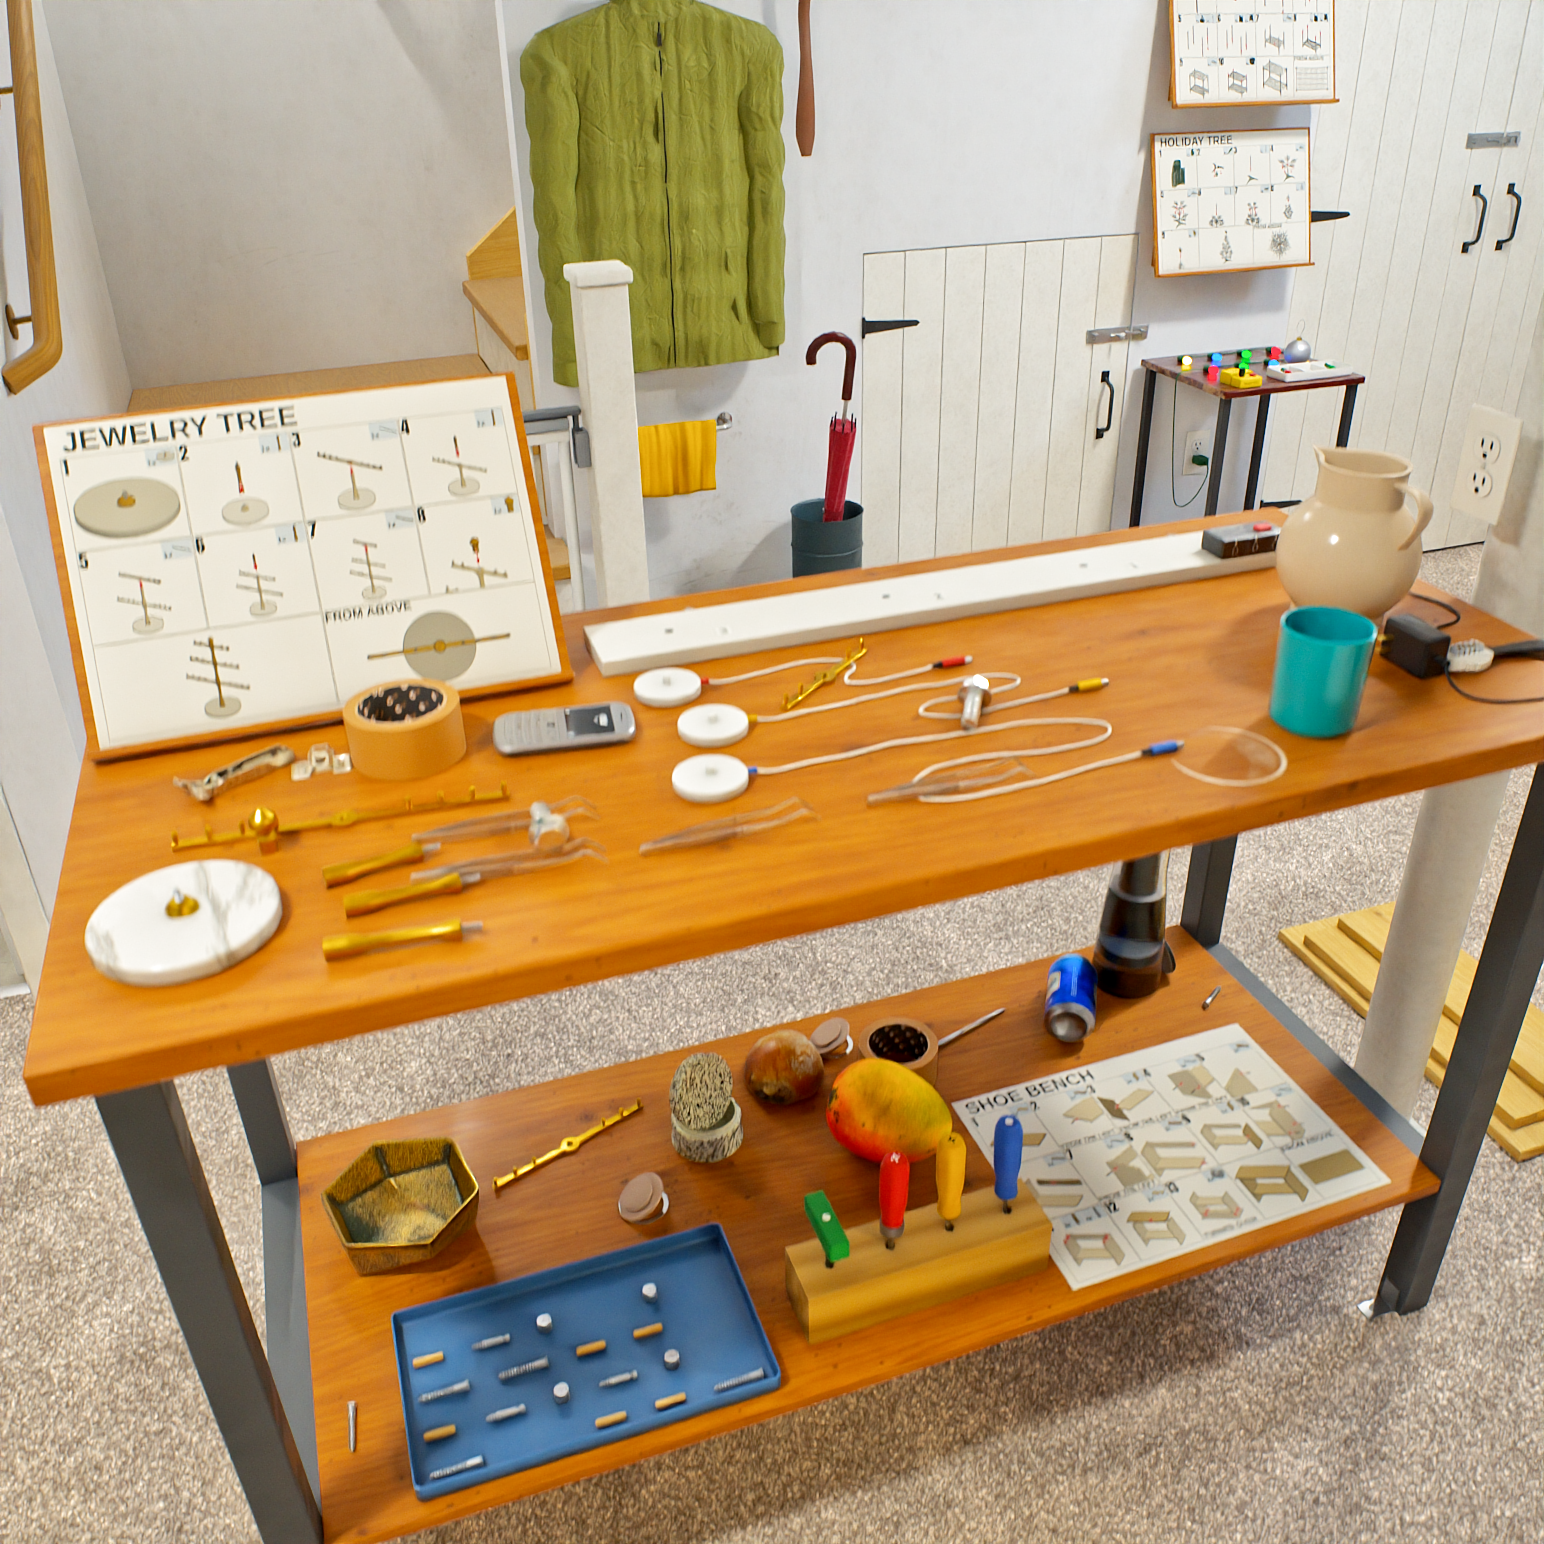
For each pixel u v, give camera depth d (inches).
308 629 49.48
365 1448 50.74
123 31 122.58
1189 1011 71.77
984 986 73.97
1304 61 117.90
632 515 98.45
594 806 44.11
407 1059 83.59
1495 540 58.57
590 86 98.74
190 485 48.70
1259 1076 67.31
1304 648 45.71
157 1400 63.02
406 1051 84.23
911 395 123.41
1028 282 122.05
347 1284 57.42
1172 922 94.24
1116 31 113.86
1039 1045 69.74
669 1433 51.15
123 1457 60.45
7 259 85.89
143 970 36.16
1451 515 152.44
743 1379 52.70
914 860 41.12
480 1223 60.25
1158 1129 64.36
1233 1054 68.75
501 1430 51.25
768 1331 55.07
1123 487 135.67
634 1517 57.84
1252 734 47.55
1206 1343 64.78
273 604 49.21
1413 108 126.72
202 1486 59.23
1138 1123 64.73
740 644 53.80
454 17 131.15
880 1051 69.10
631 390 94.15
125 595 47.85
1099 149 118.29
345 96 131.21
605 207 103.09
